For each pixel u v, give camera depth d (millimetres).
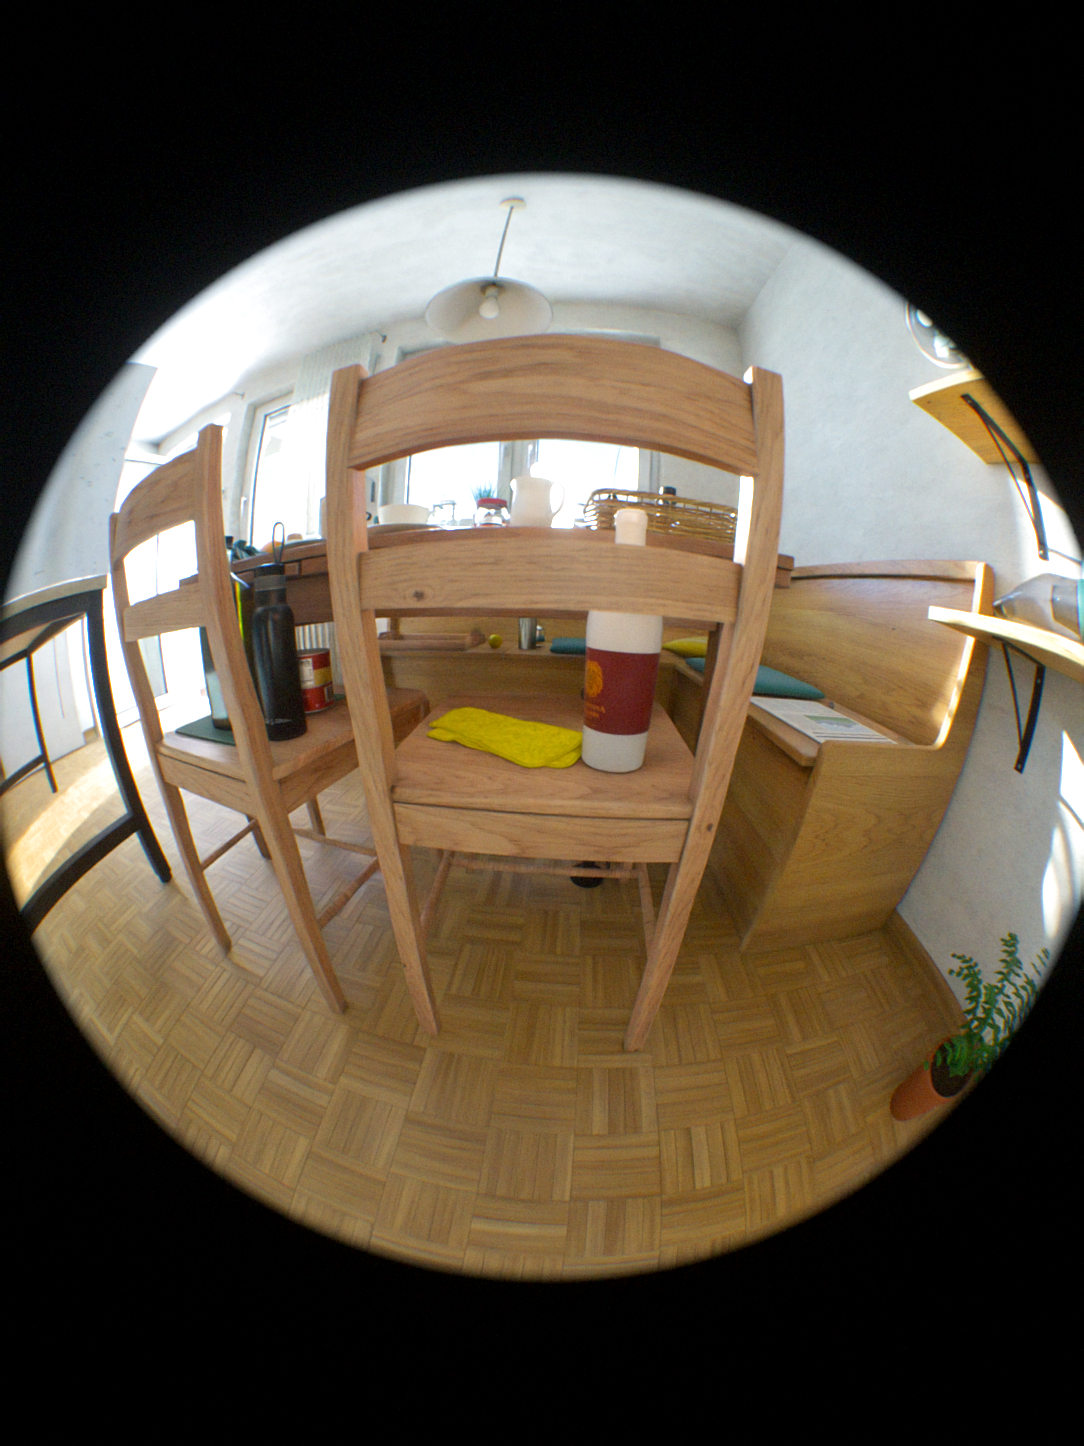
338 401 191
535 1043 467
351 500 233
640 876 610
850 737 568
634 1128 315
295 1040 384
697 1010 513
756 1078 360
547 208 352
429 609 582
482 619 1679
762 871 628
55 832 492
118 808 804
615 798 355
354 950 605
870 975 487
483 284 533
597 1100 367
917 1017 334
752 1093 335
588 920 741
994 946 244
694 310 1009
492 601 245
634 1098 366
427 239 496
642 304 1048
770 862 604
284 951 557
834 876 544
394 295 890
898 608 621
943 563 438
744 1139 257
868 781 477
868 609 735
